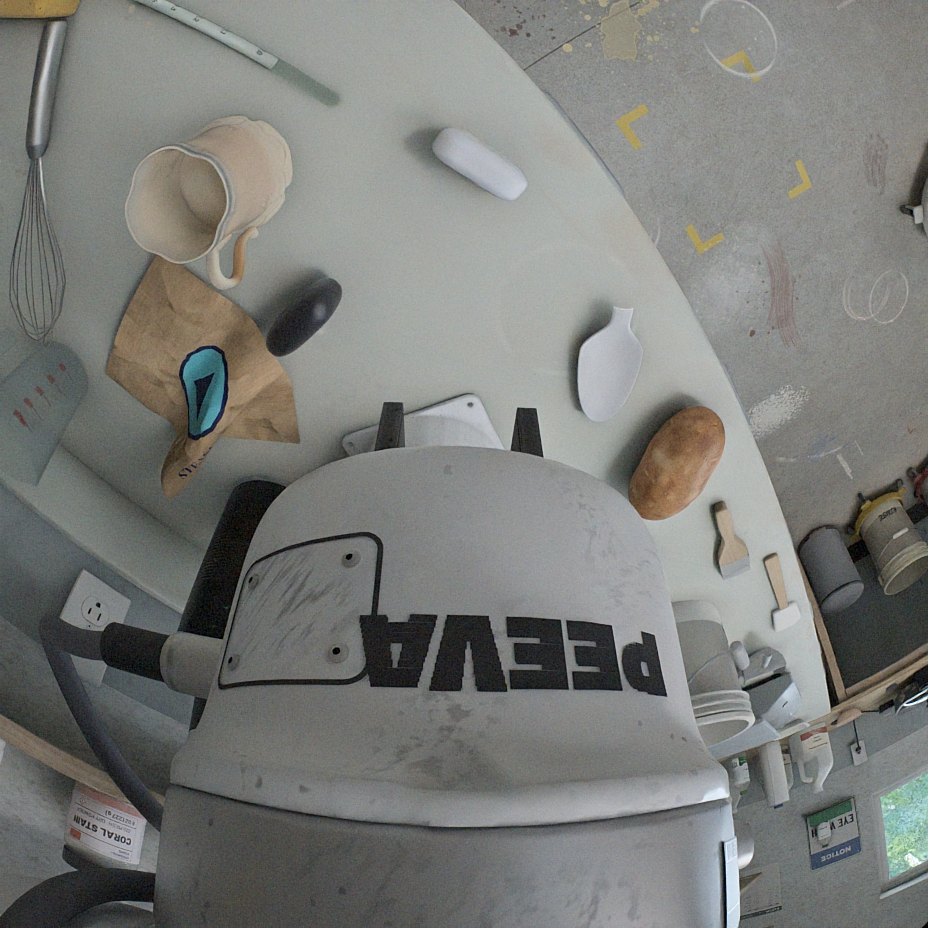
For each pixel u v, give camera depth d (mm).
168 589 506
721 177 995
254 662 54
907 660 1136
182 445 386
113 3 168
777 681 834
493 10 771
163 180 229
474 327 362
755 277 1170
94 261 315
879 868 911
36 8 123
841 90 734
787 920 1001
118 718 386
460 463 72
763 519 499
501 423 422
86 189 271
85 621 394
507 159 260
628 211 294
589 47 817
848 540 1978
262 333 368
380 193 295
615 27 772
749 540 526
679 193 1044
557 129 261
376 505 66
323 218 306
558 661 51
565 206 296
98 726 70
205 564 401
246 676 53
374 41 223
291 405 413
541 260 324
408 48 227
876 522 1639
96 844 217
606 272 326
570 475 75
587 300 342
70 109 221
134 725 396
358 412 419
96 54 195
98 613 411
